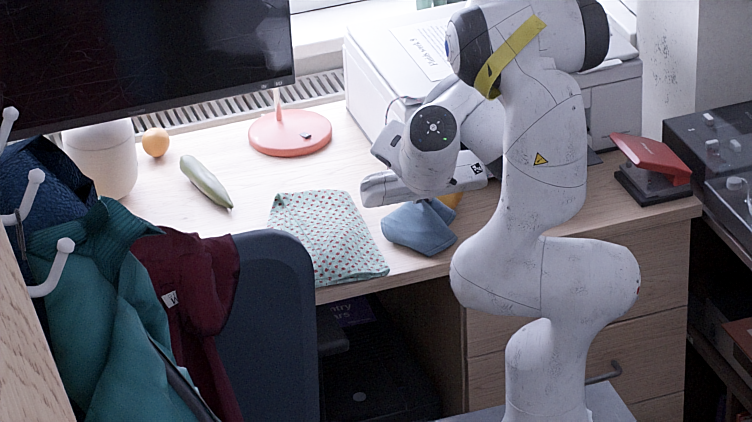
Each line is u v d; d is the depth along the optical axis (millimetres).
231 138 3670
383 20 3634
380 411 3487
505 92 2688
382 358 3609
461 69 2692
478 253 2769
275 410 3110
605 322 2781
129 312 1509
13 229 1554
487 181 3245
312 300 3021
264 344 3026
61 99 3283
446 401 3578
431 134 3016
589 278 2740
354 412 3480
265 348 3031
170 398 1546
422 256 3311
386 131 3176
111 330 1499
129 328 1497
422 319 3614
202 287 2875
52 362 1015
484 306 2788
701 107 3641
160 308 1587
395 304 3766
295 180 3534
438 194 3263
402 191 3214
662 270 3464
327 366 3597
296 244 2953
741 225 3283
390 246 3341
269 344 3029
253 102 3866
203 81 3351
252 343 3017
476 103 3062
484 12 2689
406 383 3543
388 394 3519
